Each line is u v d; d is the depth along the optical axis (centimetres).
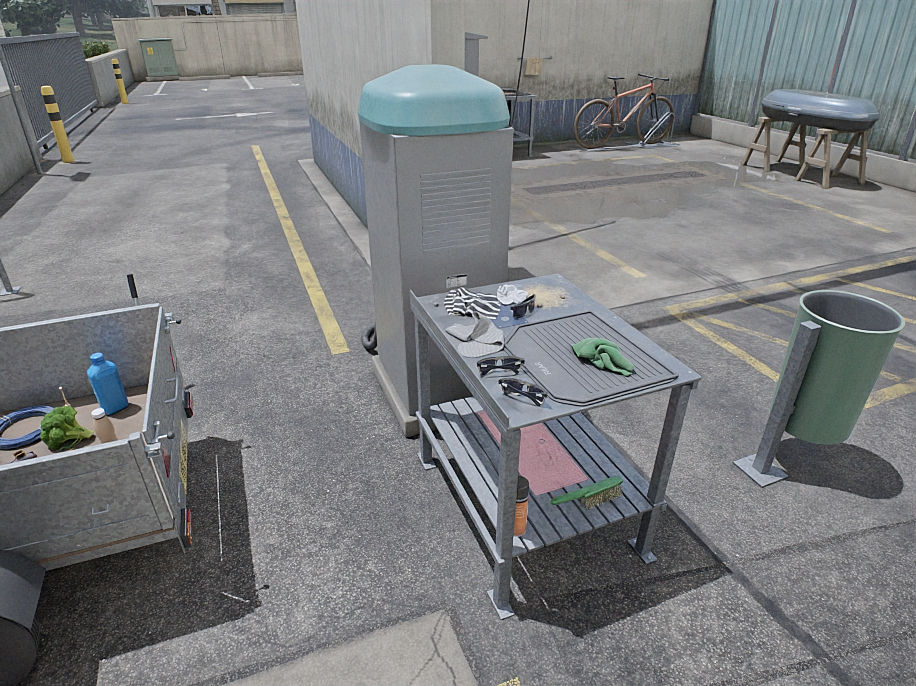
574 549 201.8
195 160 762.1
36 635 153.4
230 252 458.6
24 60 813.7
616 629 174.4
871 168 660.7
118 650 168.0
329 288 396.5
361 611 180.7
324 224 518.4
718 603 181.6
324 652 168.4
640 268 425.3
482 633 174.0
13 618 140.7
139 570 193.5
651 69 843.0
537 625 176.2
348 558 198.8
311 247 467.0
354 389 289.3
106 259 448.1
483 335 181.5
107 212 559.4
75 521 158.4
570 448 210.2
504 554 168.1
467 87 198.9
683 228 505.7
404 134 195.7
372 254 263.3
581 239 480.4
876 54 630.7
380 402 279.6
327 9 494.1
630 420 266.2
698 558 197.6
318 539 206.1
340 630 174.9
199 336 337.8
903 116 617.0
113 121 1085.7
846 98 609.4
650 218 530.5
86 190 635.1
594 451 208.7
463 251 225.1
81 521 159.1
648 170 696.4
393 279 233.6
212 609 180.8
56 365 221.5
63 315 362.9
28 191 636.9
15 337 211.0
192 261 442.4
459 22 280.1
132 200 595.7
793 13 714.4
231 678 161.0
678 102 887.4
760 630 173.0
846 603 180.3
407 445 251.5
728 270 422.1
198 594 185.6
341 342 330.9
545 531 176.3
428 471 237.1
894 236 490.6
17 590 147.1
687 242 474.3
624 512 182.7
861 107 590.4
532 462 203.6
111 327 222.8
